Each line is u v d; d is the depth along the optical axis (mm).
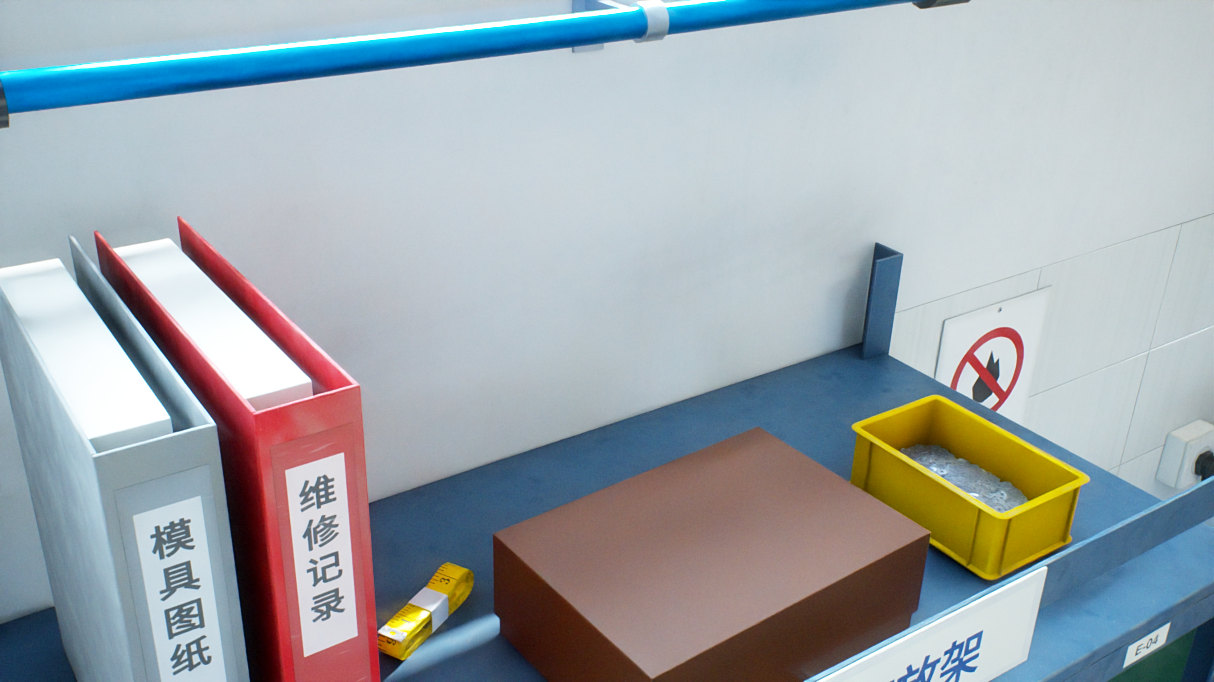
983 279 1483
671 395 1246
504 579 880
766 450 991
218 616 617
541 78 1008
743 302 1254
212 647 623
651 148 1104
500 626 914
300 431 603
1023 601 812
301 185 923
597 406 1191
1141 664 1956
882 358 1346
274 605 639
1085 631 941
